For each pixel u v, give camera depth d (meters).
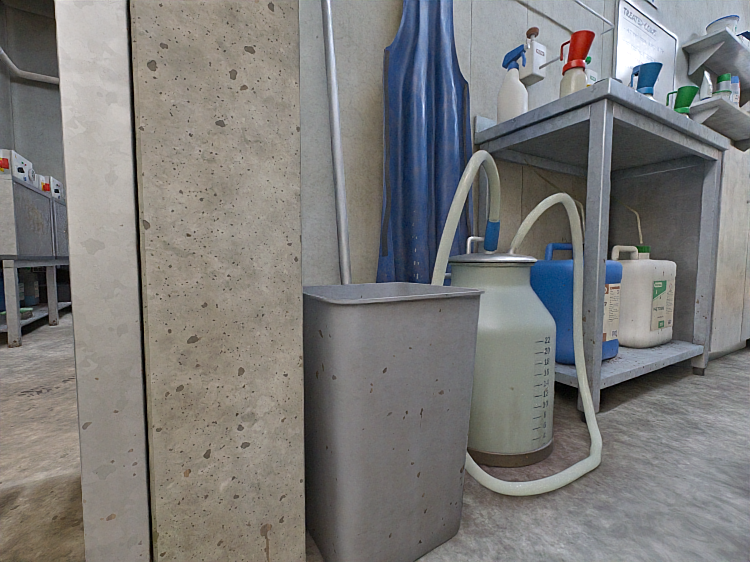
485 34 1.242
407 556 0.500
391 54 0.987
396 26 1.055
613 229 1.662
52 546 0.537
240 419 0.359
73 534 0.560
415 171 1.003
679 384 1.246
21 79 3.158
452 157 1.065
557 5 1.438
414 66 0.999
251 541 0.372
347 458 0.435
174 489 0.332
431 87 1.088
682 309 1.445
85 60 0.284
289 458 0.388
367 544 0.456
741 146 2.555
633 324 1.272
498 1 1.265
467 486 0.682
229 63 0.334
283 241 0.371
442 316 0.489
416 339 0.466
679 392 1.171
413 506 0.496
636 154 1.345
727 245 1.398
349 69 0.985
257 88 0.348
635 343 1.270
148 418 0.319
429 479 0.509
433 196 1.113
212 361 0.342
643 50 1.787
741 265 1.502
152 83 0.304
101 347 0.301
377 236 1.064
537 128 1.040
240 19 0.337
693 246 1.408
